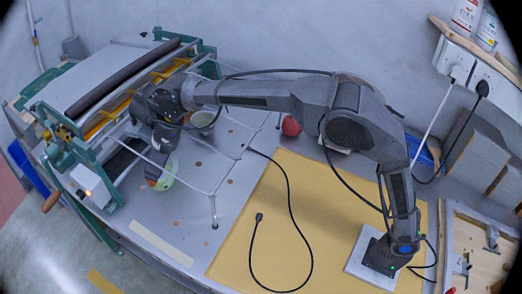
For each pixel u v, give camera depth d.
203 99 0.378
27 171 1.114
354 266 0.498
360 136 0.291
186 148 0.727
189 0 0.933
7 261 1.000
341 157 0.743
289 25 0.854
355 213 0.611
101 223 1.379
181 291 1.170
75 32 1.363
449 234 0.516
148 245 0.518
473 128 0.580
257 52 0.988
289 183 0.666
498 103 0.432
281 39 0.907
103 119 0.594
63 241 1.239
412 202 0.348
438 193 0.664
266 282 0.485
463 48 0.420
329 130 0.305
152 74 0.684
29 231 1.215
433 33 0.613
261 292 0.469
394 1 0.618
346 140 0.304
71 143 0.498
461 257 0.463
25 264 1.044
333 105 0.298
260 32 0.922
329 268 0.509
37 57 1.168
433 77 0.712
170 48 0.754
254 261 0.517
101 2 1.101
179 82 0.399
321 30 0.815
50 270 1.081
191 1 0.933
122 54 0.764
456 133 0.706
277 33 0.896
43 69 1.227
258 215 0.581
